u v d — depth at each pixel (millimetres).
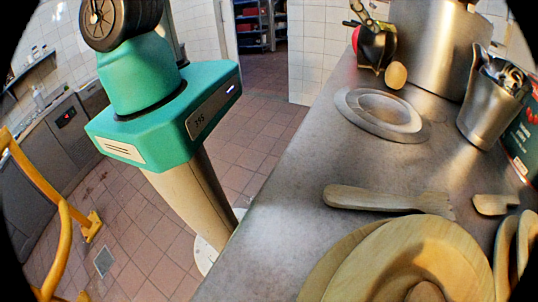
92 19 115
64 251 439
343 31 1267
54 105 797
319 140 175
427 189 122
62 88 1051
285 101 2065
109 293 605
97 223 915
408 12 221
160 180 334
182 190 373
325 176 143
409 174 136
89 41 142
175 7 1688
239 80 387
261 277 91
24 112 618
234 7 3196
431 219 70
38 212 689
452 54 193
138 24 174
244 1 3005
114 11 126
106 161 1496
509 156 121
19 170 493
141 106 228
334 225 112
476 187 110
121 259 795
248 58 3646
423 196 110
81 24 118
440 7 157
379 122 192
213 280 89
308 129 188
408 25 237
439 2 152
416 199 109
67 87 1074
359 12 191
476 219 88
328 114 208
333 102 229
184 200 396
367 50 287
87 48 1183
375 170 143
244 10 3160
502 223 64
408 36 250
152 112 233
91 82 1057
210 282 88
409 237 66
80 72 1223
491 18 192
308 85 1791
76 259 692
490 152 142
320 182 139
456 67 201
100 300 545
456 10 136
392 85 252
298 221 116
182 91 275
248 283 88
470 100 145
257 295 83
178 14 1755
